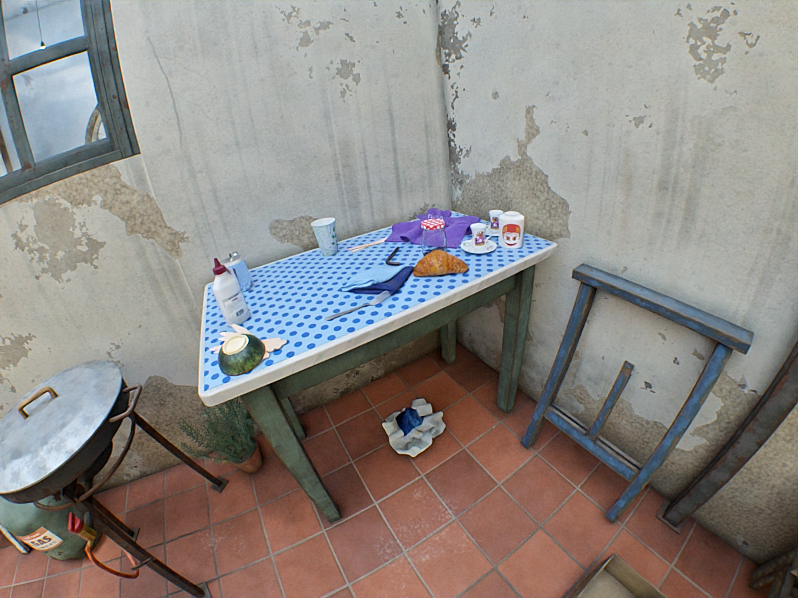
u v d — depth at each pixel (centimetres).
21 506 47.7
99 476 85.9
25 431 39.0
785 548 36.1
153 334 86.7
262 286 82.8
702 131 46.9
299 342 58.4
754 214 42.5
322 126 94.7
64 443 39.9
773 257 40.8
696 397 55.2
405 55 99.3
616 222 72.8
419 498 92.8
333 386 135.2
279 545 78.9
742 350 46.0
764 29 28.6
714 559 50.2
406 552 76.5
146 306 83.1
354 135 101.5
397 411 129.1
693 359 61.6
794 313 38.3
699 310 57.6
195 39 65.5
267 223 96.7
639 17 47.7
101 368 61.2
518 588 62.2
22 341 61.3
